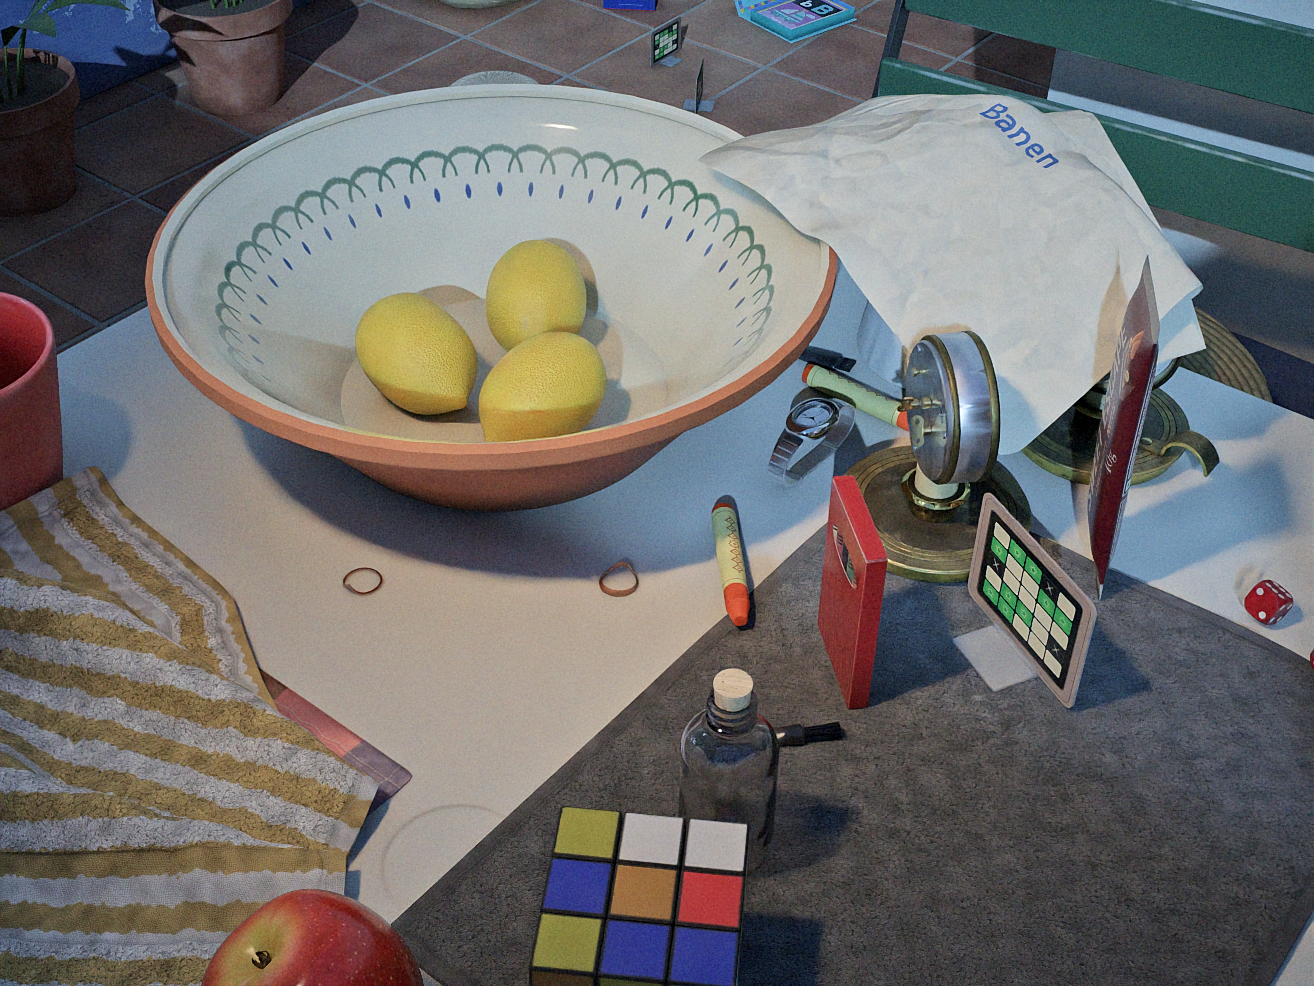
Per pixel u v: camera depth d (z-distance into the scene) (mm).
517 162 994
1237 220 1250
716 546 829
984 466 782
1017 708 753
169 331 794
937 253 852
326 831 689
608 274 984
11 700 749
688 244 955
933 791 716
